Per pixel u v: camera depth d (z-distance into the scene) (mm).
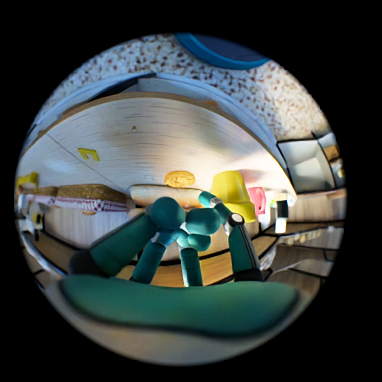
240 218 61
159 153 94
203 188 257
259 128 215
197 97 162
